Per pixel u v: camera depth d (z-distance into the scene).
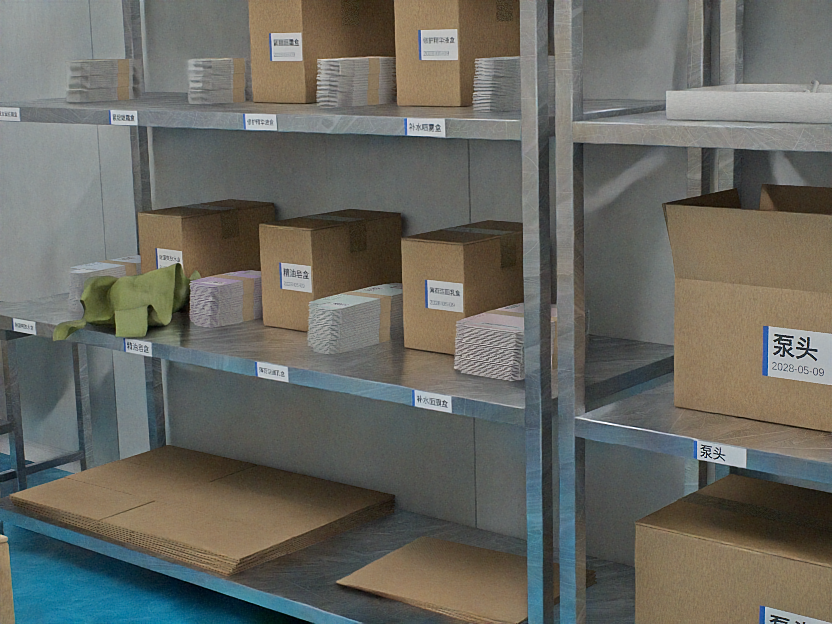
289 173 3.251
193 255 3.060
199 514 3.050
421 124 2.291
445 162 2.965
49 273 3.876
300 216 3.251
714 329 2.170
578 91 2.120
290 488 3.205
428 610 2.605
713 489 2.422
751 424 2.131
